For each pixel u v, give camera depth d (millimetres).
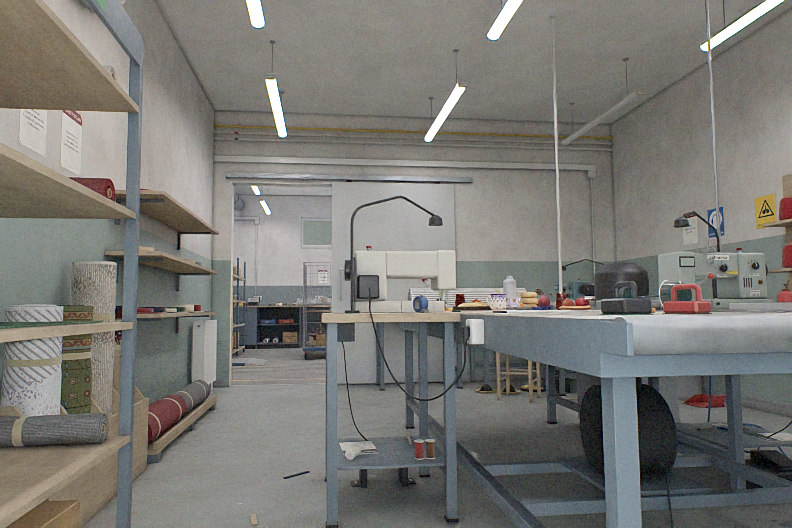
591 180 6606
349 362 6074
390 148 6369
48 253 2422
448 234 6316
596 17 4244
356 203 6218
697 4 4072
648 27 4402
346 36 4512
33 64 1508
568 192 6585
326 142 6258
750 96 4529
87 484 2173
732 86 4727
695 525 2104
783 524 2107
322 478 2721
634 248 6202
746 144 4570
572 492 2489
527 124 6589
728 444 2469
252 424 4012
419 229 6281
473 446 3328
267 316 12453
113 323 1661
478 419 4133
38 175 1246
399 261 2457
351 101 5927
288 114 6260
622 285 1328
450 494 2163
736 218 4679
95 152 2923
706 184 5044
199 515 2243
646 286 3694
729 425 2371
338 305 6108
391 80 5389
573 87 5593
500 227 6453
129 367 1818
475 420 4097
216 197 6095
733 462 2227
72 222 2655
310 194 12682
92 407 2398
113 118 3175
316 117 6295
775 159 4278
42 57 1466
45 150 2392
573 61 5001
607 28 4413
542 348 1385
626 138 6370
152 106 3907
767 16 4248
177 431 3423
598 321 1106
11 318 1953
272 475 2776
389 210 6257
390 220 6249
